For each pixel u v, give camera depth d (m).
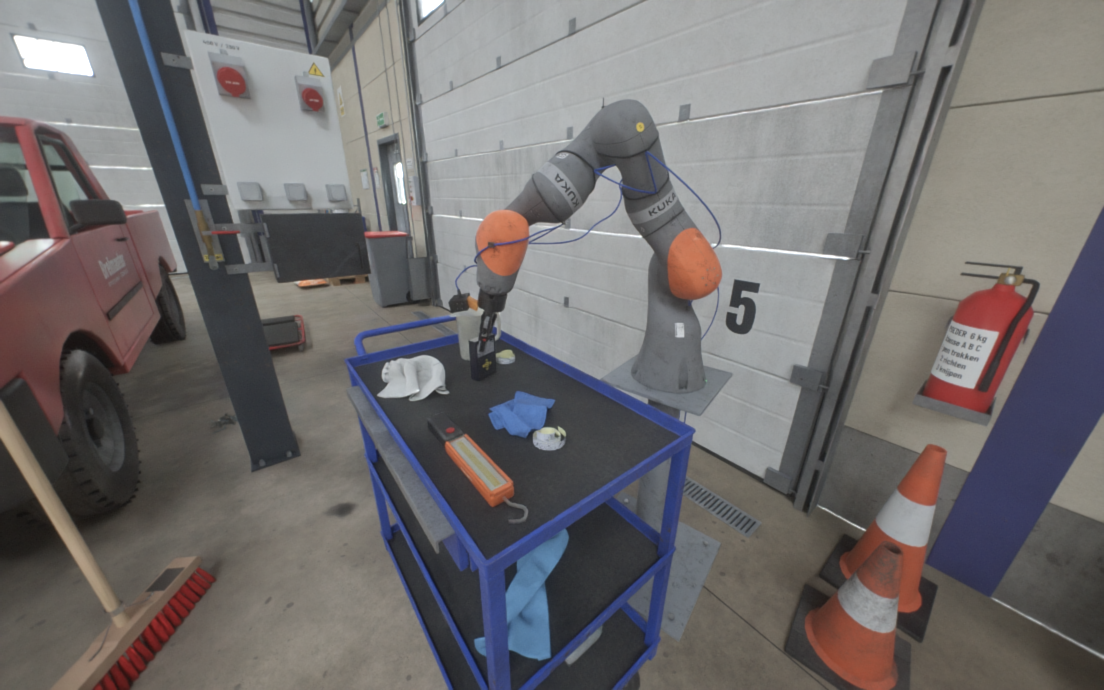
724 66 1.637
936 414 1.388
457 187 3.798
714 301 1.907
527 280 3.179
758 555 1.536
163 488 1.844
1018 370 1.211
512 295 3.421
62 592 1.361
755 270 1.719
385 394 0.973
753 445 1.911
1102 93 0.994
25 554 1.501
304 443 2.190
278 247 1.671
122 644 1.084
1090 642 1.218
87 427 1.636
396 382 1.016
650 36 1.868
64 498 1.434
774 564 1.499
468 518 0.603
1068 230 1.081
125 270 2.432
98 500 1.521
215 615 1.293
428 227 4.586
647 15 1.857
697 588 1.390
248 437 1.941
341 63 6.132
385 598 1.354
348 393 1.007
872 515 1.621
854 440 1.613
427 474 0.697
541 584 0.803
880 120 1.290
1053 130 1.064
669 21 1.779
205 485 1.866
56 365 1.390
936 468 1.202
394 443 0.804
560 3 2.265
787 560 1.516
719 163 1.741
